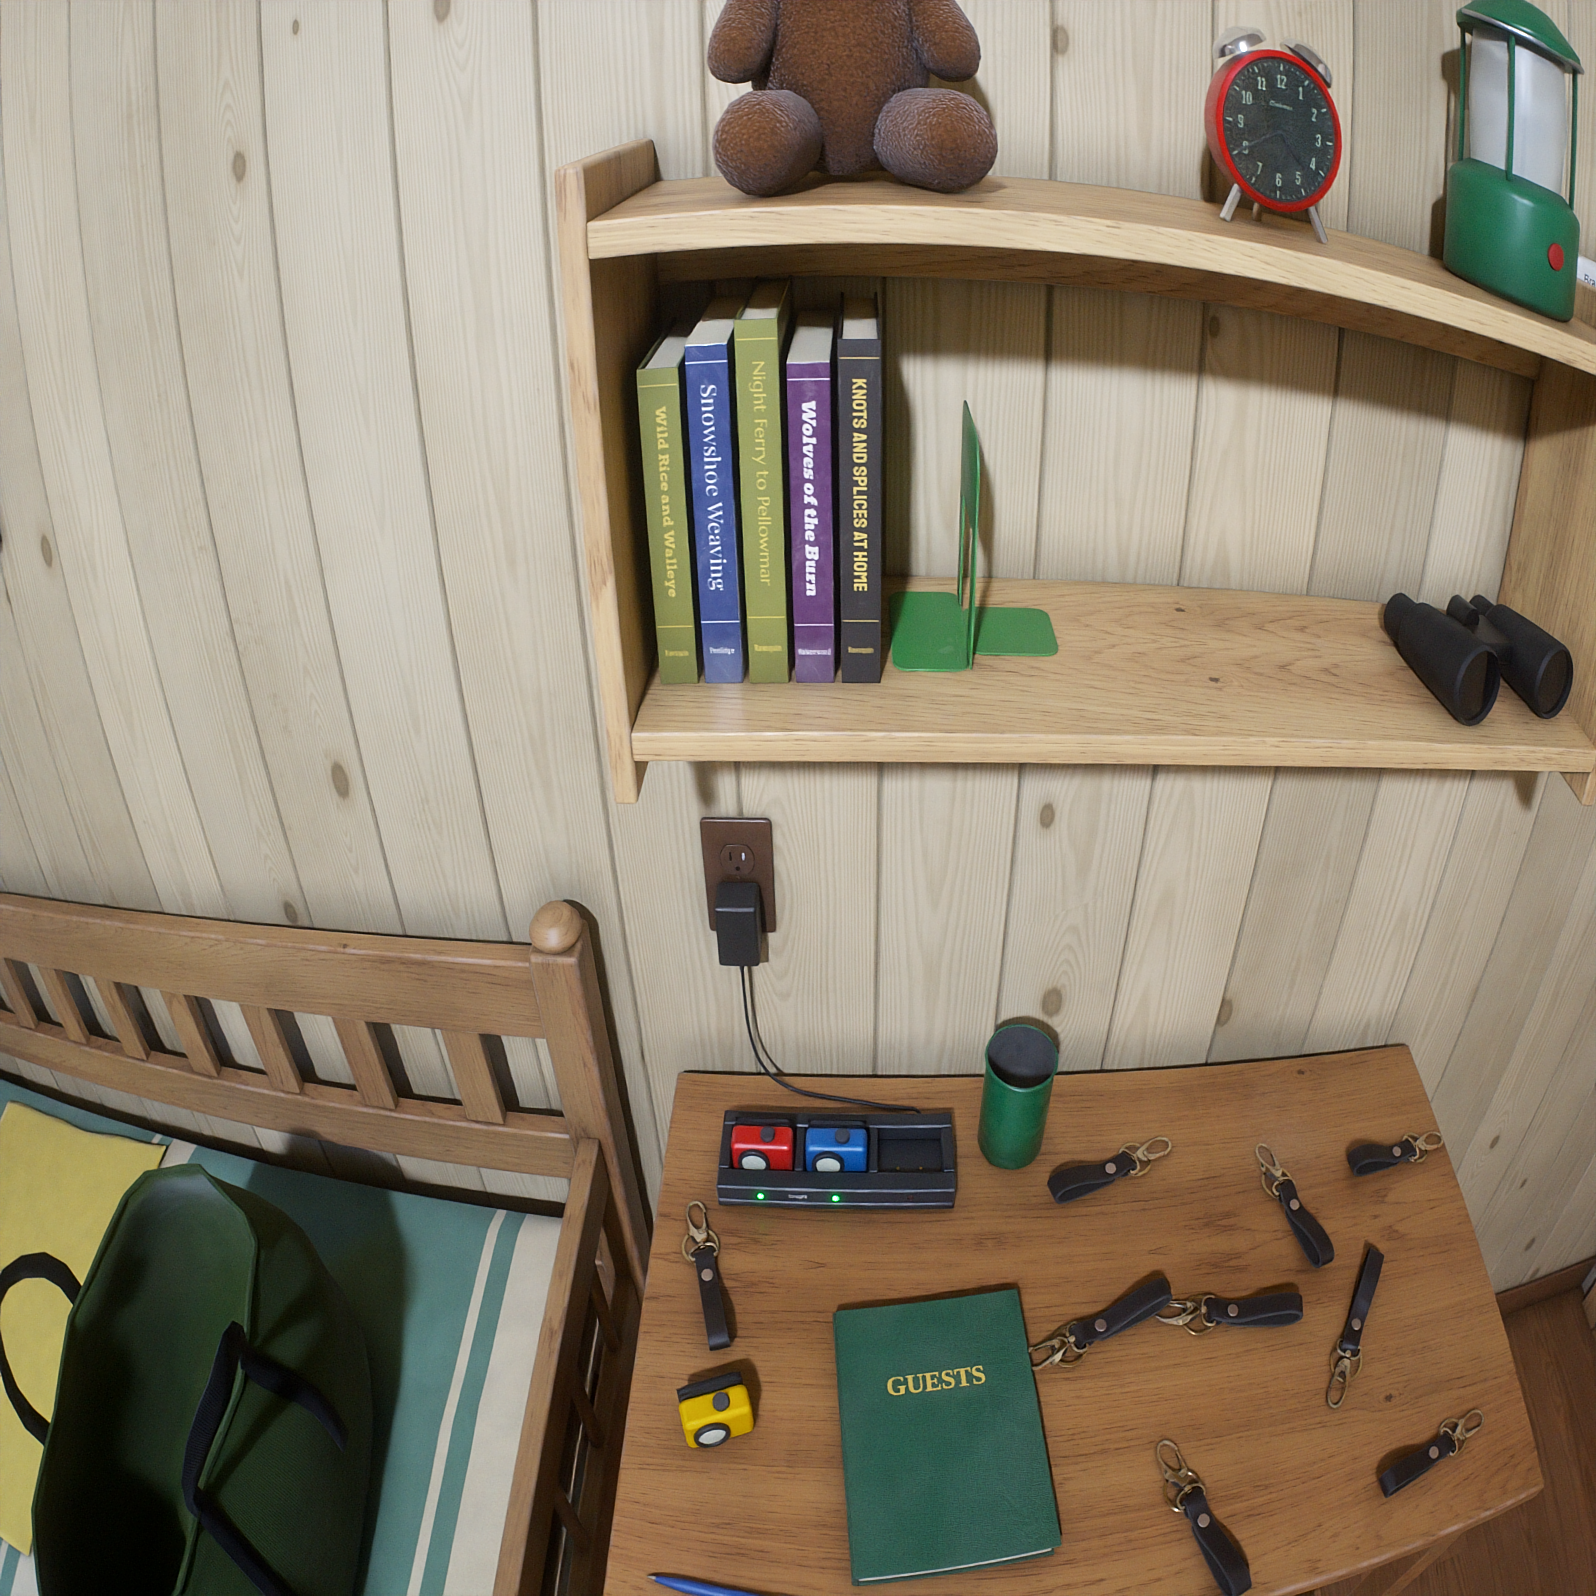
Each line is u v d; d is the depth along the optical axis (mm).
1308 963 1011
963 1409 766
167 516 817
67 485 797
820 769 923
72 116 609
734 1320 860
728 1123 994
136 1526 695
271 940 989
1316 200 533
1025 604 788
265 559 840
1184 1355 798
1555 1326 1374
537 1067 1133
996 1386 779
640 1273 1193
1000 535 810
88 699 923
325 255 705
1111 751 654
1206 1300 829
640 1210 1194
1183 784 911
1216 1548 637
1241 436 751
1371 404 723
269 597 859
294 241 697
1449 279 540
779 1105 1048
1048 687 695
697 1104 1050
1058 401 753
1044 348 734
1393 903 969
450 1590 787
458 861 995
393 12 609
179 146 643
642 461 685
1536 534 707
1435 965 1009
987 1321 828
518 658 883
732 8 520
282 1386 716
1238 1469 704
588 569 612
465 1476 888
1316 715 664
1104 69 623
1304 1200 903
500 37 626
